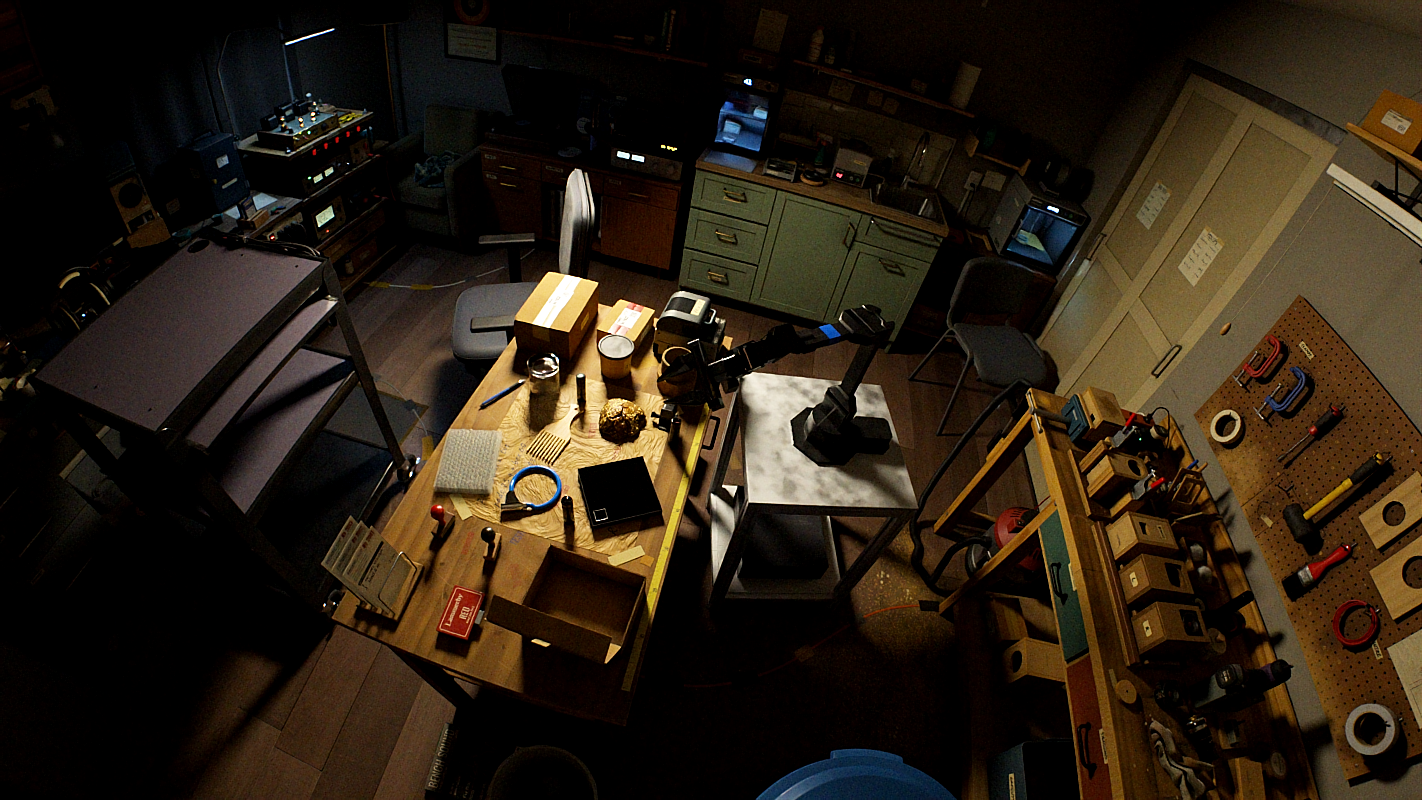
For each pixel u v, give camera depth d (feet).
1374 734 2.272
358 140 7.407
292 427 4.105
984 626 5.983
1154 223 7.001
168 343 2.940
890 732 5.429
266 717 3.876
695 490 7.319
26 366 3.158
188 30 4.615
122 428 2.435
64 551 3.385
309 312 3.904
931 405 9.667
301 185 6.500
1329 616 3.026
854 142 8.747
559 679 2.820
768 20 8.224
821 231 8.896
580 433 4.140
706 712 5.254
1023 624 5.764
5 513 2.688
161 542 4.593
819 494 4.610
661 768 4.732
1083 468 4.859
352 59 8.184
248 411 4.063
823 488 4.666
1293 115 4.308
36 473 3.051
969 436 6.608
